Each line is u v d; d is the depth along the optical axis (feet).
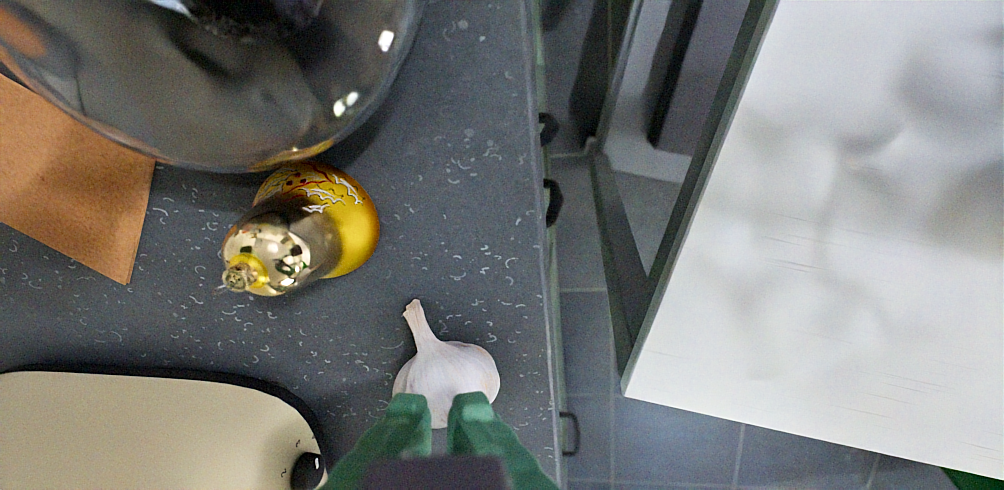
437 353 0.825
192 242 0.914
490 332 0.912
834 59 0.725
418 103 0.737
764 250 0.873
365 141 0.776
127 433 0.871
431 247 0.847
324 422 1.088
